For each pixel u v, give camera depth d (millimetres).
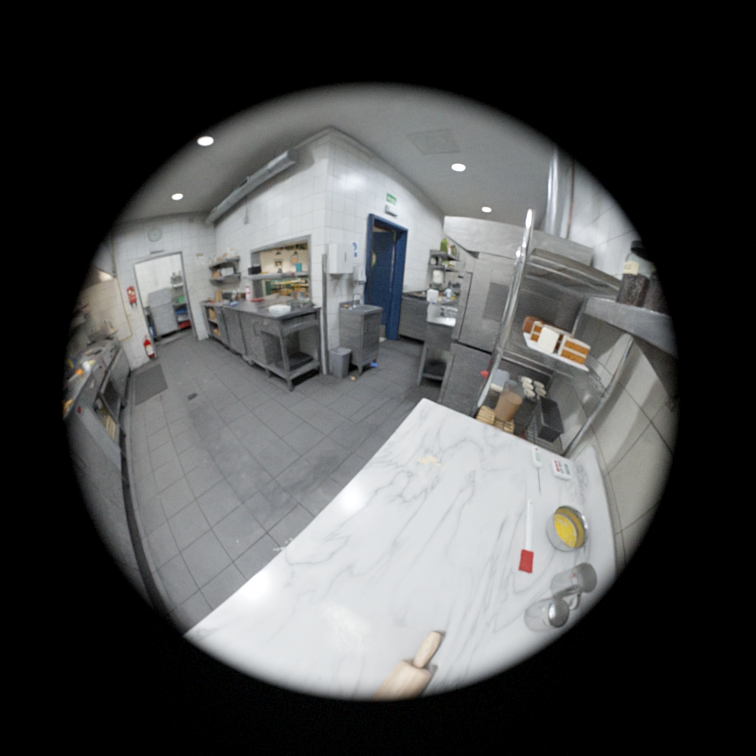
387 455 570
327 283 2064
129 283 1969
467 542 356
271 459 1505
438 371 2506
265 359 2374
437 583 287
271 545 954
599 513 287
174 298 4277
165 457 1291
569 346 511
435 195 2755
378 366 2966
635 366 317
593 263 626
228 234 2715
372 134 1163
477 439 632
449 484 491
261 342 2256
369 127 1042
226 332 2906
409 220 2783
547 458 547
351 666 153
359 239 2140
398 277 3280
